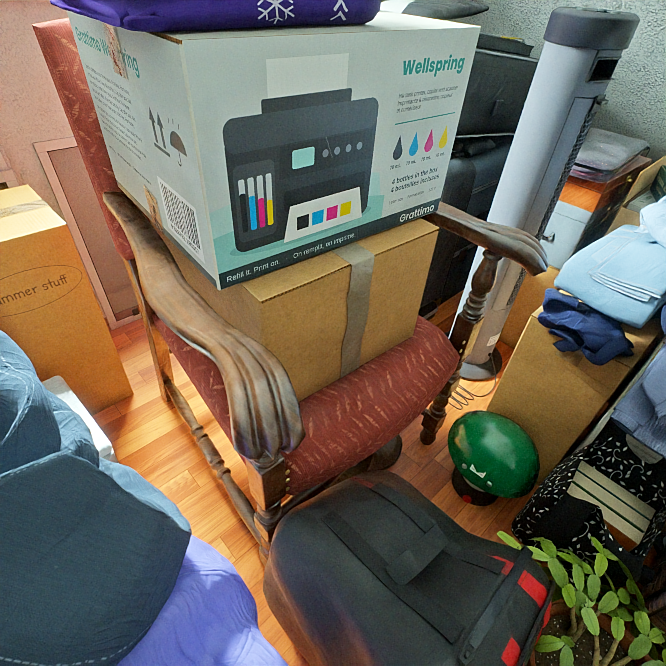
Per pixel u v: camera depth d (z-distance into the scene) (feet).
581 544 2.813
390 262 2.264
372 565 1.874
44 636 0.624
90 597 0.676
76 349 3.561
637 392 2.451
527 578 1.929
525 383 3.372
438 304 5.607
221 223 1.648
